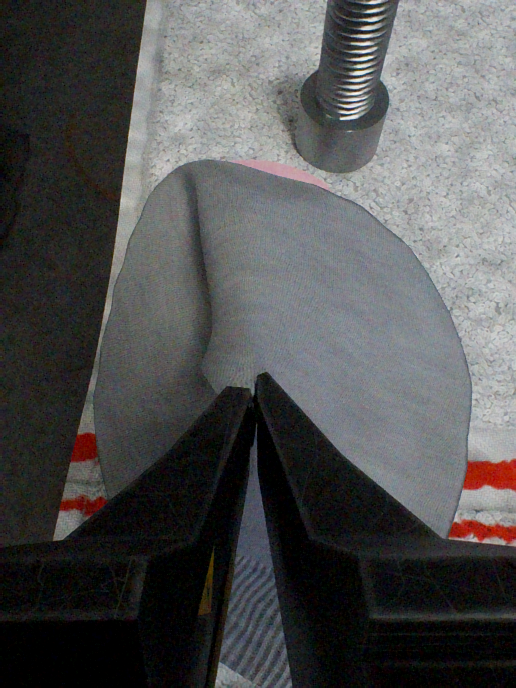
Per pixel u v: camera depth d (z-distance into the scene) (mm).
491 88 227
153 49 232
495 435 174
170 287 159
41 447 175
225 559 96
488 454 171
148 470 86
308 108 195
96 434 163
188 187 167
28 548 60
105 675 50
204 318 155
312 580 72
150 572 52
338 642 62
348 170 209
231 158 212
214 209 143
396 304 153
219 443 94
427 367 156
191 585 71
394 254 160
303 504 79
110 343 158
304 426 100
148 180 208
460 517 164
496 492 167
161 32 236
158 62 230
